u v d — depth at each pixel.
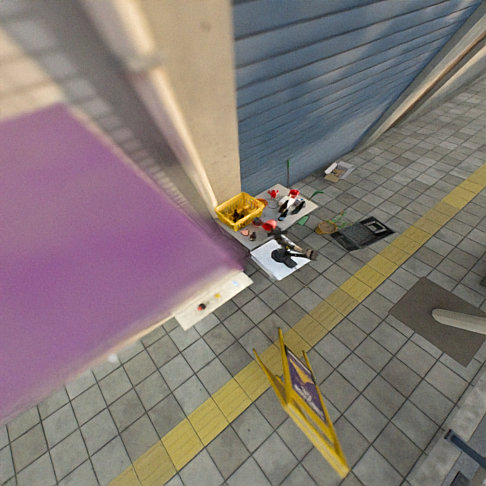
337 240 2.037
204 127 0.717
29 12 0.303
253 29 0.584
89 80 0.414
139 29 0.340
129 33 0.335
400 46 1.161
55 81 0.385
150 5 0.372
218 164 0.983
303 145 1.598
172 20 0.410
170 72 0.493
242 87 0.751
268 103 0.905
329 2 0.652
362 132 2.345
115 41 0.344
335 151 2.360
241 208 1.453
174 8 0.396
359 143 2.698
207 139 0.781
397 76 1.514
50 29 0.328
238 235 1.384
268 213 1.480
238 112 0.843
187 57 0.486
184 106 0.596
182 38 0.447
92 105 0.456
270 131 1.126
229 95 0.660
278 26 0.622
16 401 0.156
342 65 0.990
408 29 1.060
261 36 0.617
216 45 0.502
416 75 1.749
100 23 0.323
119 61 0.375
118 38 0.339
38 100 0.394
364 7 0.757
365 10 0.772
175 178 0.876
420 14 1.005
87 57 0.383
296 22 0.654
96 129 0.506
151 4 0.372
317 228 2.022
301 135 1.411
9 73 0.343
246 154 1.186
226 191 1.327
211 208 1.256
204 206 1.326
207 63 0.527
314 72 0.909
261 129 1.052
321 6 0.648
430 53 1.509
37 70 0.359
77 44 0.361
